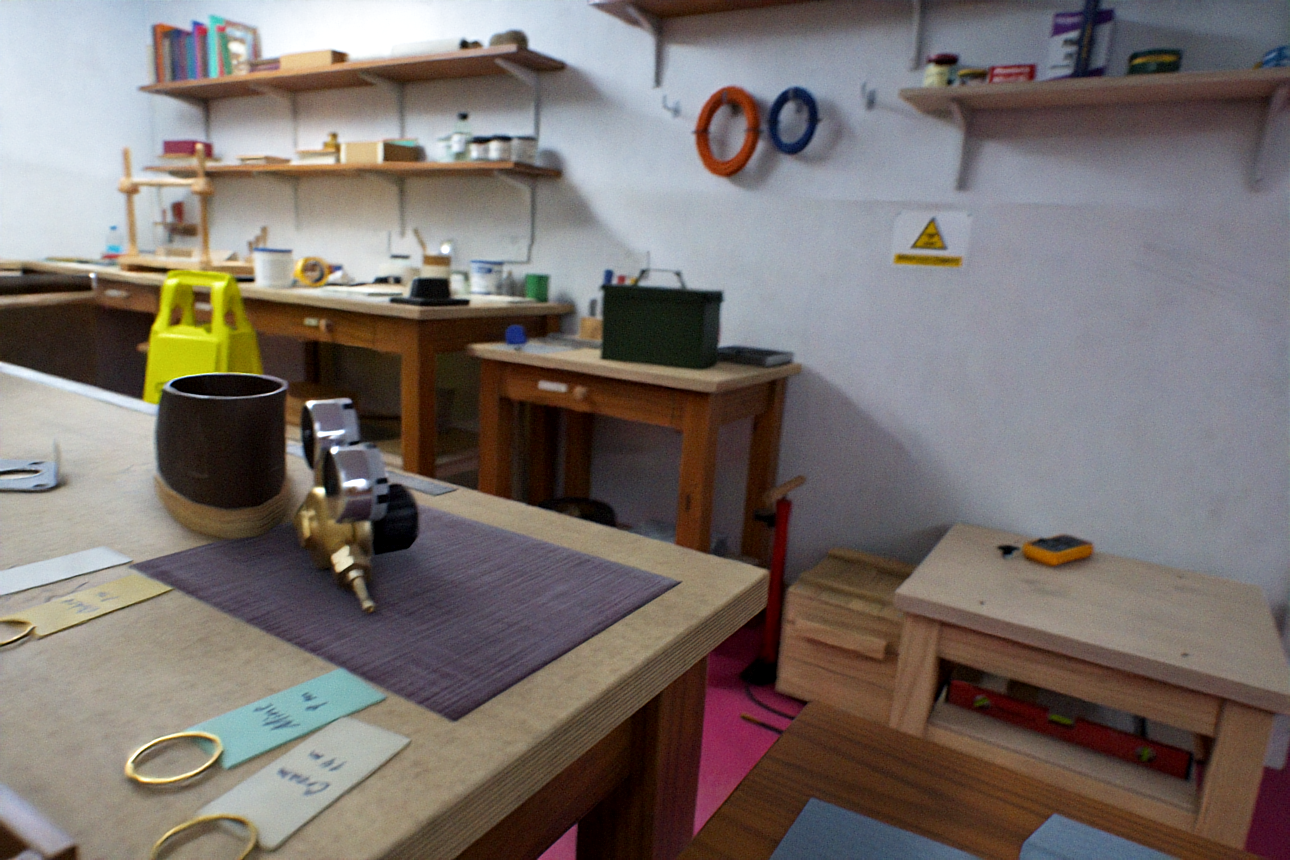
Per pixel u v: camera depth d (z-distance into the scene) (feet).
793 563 8.108
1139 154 6.089
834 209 7.378
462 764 1.161
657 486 8.850
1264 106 5.663
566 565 1.919
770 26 7.451
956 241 6.853
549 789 1.607
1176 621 5.252
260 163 10.847
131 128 12.815
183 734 1.174
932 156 6.868
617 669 1.454
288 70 9.935
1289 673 4.623
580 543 2.074
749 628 7.980
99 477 2.375
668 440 8.689
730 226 7.949
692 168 8.078
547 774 1.271
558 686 1.385
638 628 1.619
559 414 9.440
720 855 1.426
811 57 7.292
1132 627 5.118
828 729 1.836
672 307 6.702
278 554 1.879
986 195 6.689
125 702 1.262
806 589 6.567
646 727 1.843
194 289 9.037
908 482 7.375
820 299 7.569
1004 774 1.709
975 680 6.153
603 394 6.901
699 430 6.433
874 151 7.116
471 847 1.422
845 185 7.294
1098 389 6.457
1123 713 5.793
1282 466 5.899
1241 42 5.680
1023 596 5.513
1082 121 6.254
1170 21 5.875
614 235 8.682
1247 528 6.064
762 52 7.527
